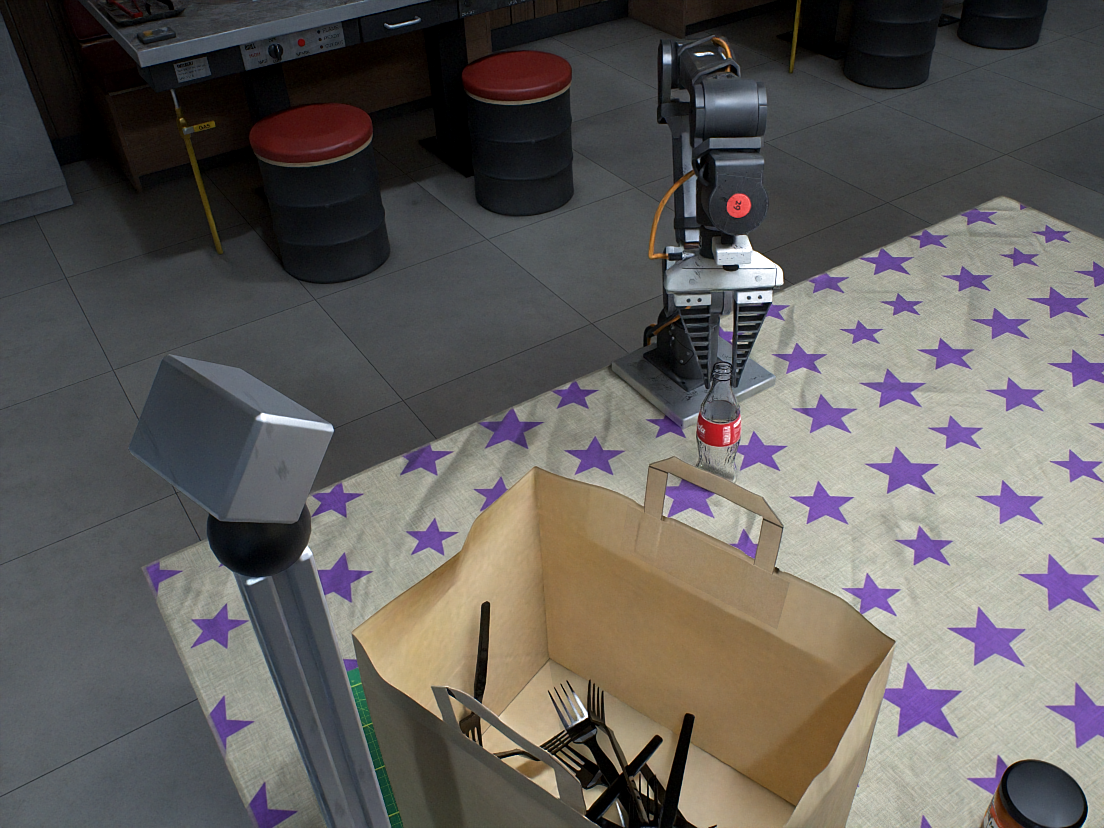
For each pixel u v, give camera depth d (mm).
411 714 721
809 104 3965
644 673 924
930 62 4075
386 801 908
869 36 3969
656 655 897
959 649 1013
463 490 1224
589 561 878
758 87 981
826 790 634
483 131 3201
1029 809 797
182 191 3594
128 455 2475
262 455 236
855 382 1357
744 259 993
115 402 2644
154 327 2915
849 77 4138
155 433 250
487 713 602
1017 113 3819
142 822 1720
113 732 1861
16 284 3136
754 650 802
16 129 3270
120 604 2102
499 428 1312
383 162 3712
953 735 938
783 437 1275
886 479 1208
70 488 2389
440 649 843
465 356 2740
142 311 2985
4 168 3311
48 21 3532
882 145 3652
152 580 1130
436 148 3763
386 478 1246
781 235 3178
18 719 1892
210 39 2653
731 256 991
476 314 2899
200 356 2792
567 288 2987
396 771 816
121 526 2282
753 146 969
